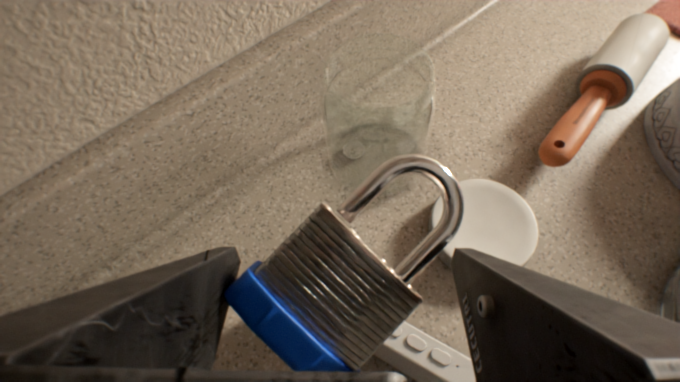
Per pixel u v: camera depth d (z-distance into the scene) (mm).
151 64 247
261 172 352
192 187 315
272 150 358
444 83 402
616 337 55
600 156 349
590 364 59
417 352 203
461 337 274
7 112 206
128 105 254
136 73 244
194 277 106
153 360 84
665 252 301
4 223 222
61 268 273
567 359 66
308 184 344
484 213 305
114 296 76
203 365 112
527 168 345
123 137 250
